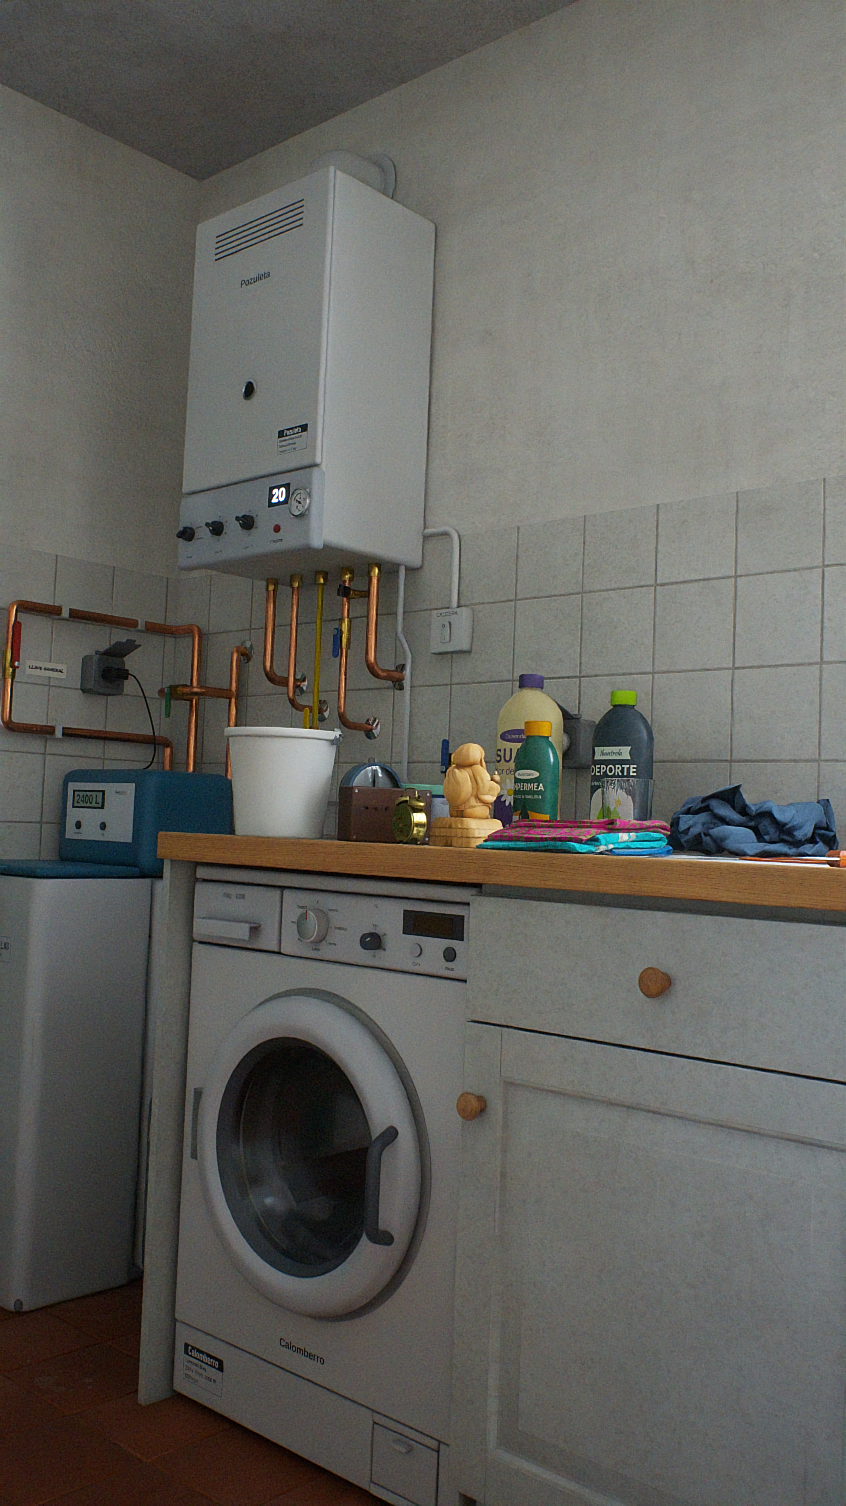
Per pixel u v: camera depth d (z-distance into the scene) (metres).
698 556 2.140
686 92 2.230
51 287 2.845
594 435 2.310
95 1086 2.489
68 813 2.770
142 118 2.877
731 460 2.121
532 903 1.587
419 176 2.653
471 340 2.524
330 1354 1.818
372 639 2.500
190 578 3.056
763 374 2.092
